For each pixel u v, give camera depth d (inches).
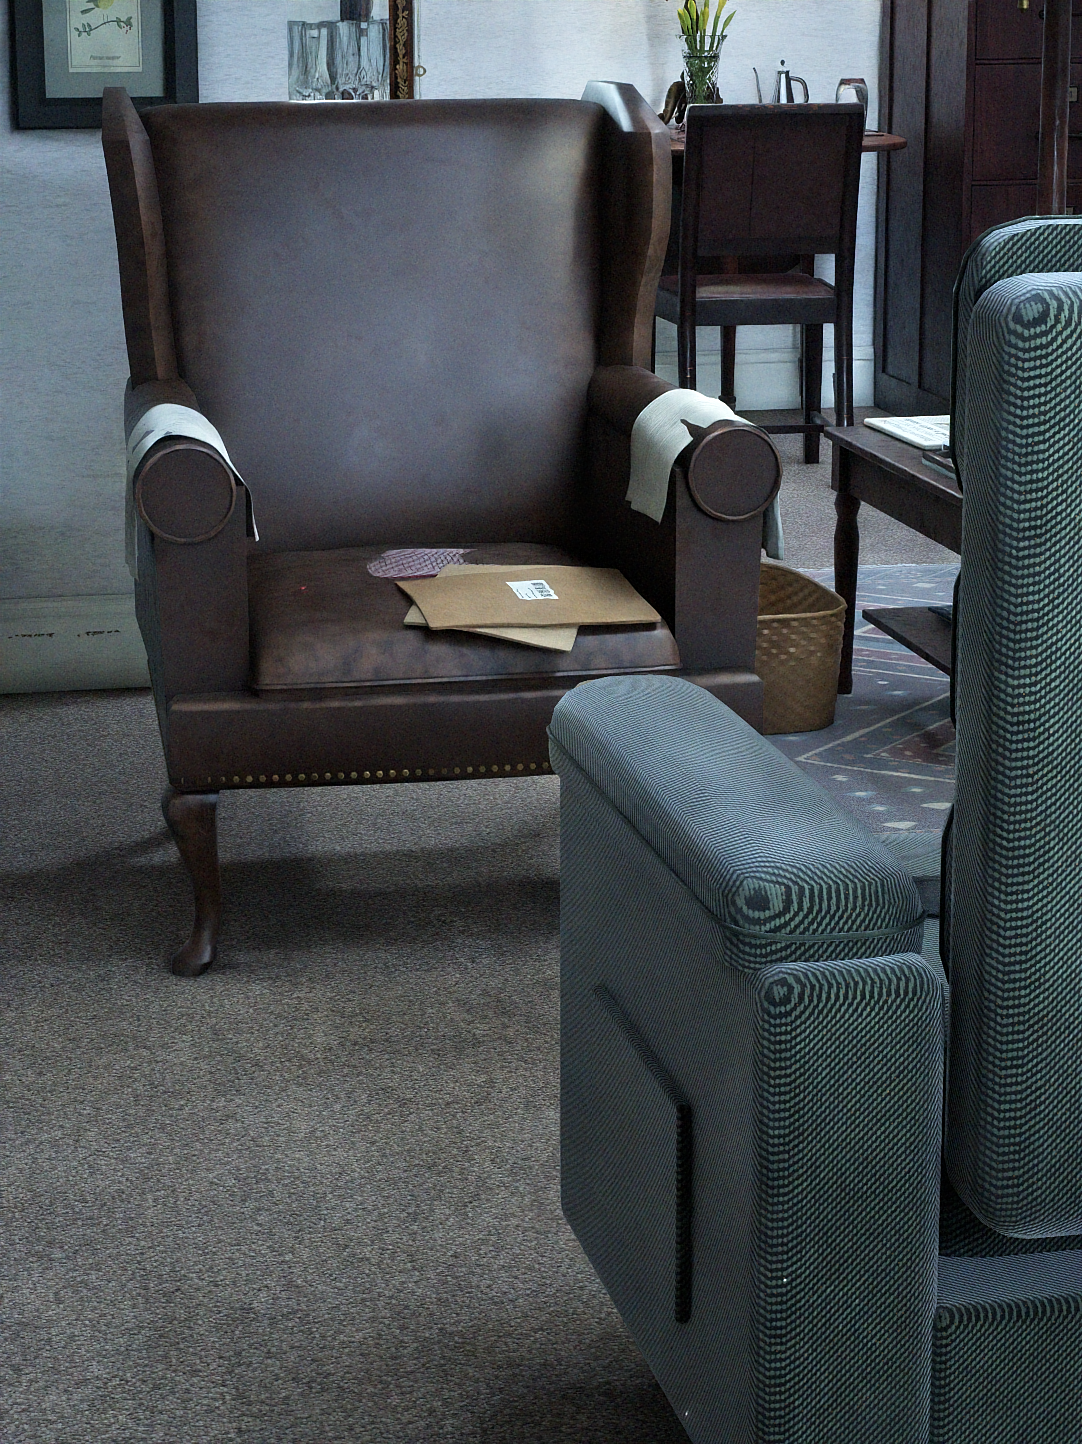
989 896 88.29
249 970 160.53
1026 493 85.21
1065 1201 89.87
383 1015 153.83
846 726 208.10
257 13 212.53
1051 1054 88.73
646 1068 100.96
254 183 174.94
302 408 175.53
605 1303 121.58
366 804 190.84
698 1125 96.90
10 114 210.82
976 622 87.76
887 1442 92.72
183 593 156.27
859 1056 89.75
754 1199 91.15
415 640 157.67
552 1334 118.92
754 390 345.35
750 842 93.04
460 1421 112.02
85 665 219.39
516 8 331.71
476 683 158.23
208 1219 129.61
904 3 332.16
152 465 154.11
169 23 209.97
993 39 313.91
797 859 91.59
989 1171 89.95
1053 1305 93.01
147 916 169.35
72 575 218.59
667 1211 99.17
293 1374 115.70
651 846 98.84
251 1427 111.62
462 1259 125.64
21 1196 132.02
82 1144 137.64
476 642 158.21
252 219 174.92
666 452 162.07
